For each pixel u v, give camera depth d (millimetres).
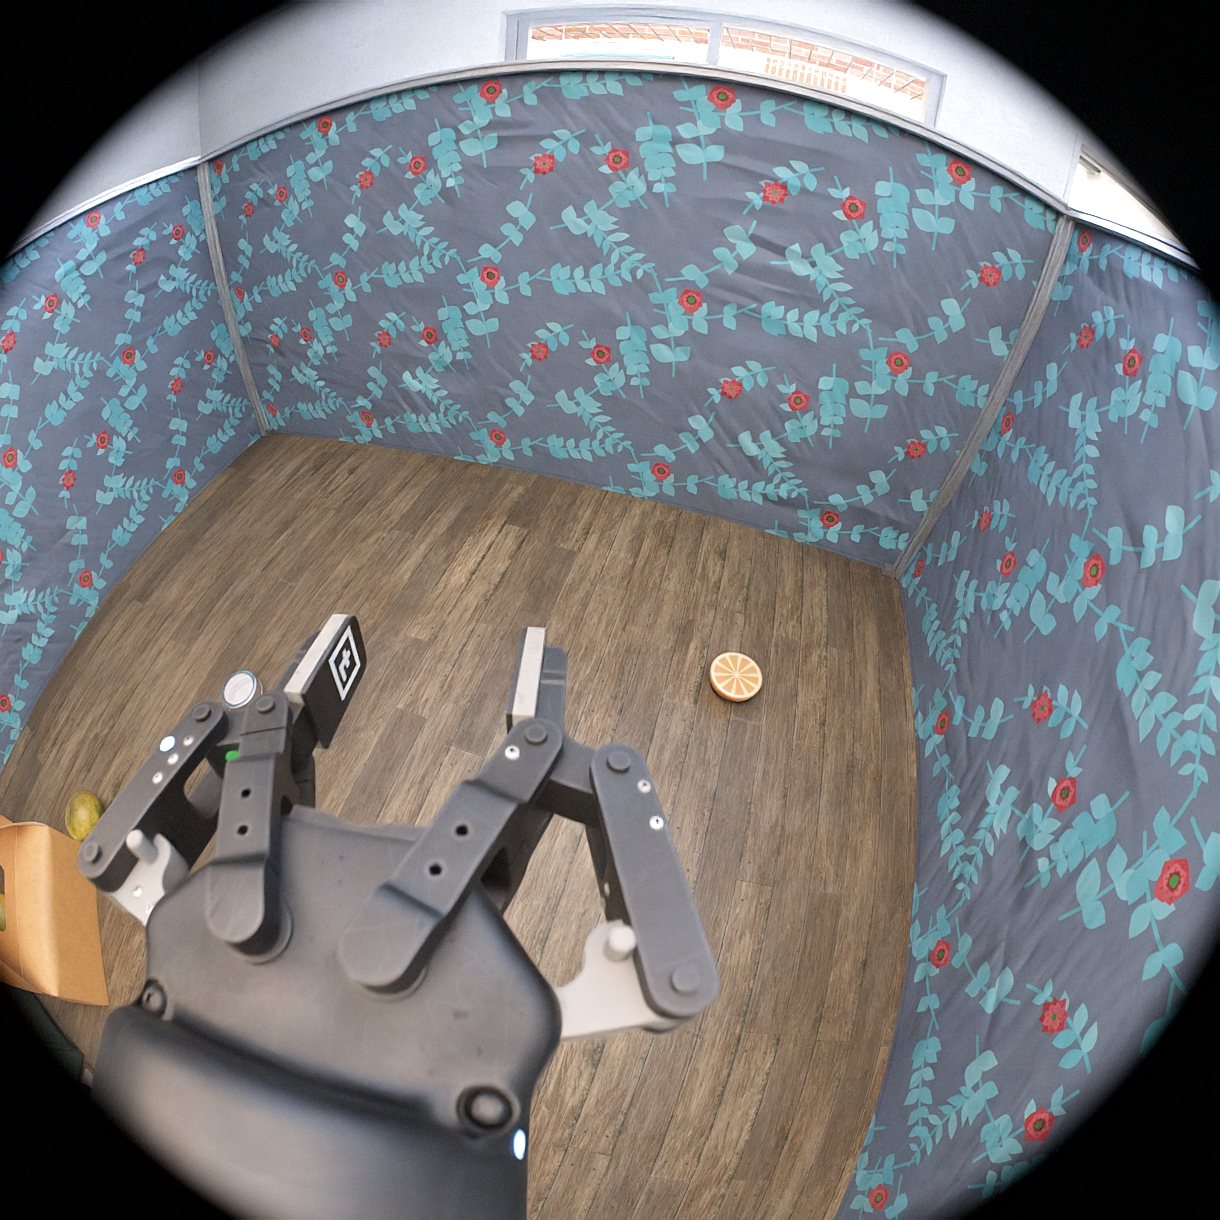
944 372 560
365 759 585
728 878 529
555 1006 66
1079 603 355
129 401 621
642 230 554
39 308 318
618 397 780
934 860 495
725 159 441
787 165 422
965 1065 259
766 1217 248
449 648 698
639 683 686
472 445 940
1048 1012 206
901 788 602
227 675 634
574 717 648
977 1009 294
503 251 621
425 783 576
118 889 63
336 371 866
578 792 105
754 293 582
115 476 650
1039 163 468
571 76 380
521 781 99
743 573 829
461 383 833
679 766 615
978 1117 194
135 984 330
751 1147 320
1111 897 206
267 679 638
